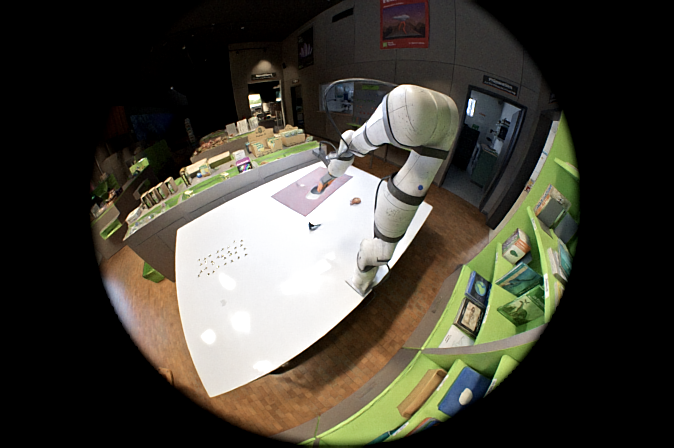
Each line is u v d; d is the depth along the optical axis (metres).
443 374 0.319
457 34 0.881
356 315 1.077
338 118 4.079
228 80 4.719
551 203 0.232
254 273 0.676
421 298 1.135
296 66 4.206
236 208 1.081
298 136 1.700
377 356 0.768
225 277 0.629
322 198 1.175
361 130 0.325
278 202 1.143
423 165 0.223
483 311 0.550
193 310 0.433
